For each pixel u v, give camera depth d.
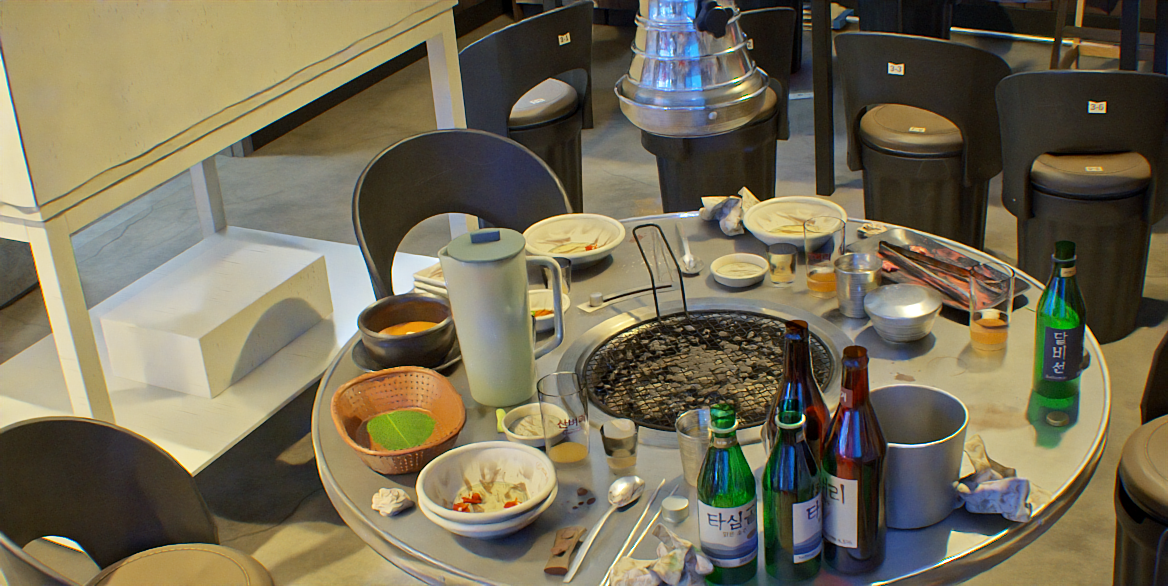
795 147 4.801
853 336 2.182
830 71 4.277
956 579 1.700
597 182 4.673
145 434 3.037
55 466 2.245
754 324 2.233
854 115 3.671
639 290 2.376
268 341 3.283
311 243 3.839
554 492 1.807
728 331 2.285
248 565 2.266
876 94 3.562
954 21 5.811
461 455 1.883
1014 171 3.407
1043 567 2.777
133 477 2.327
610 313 2.314
